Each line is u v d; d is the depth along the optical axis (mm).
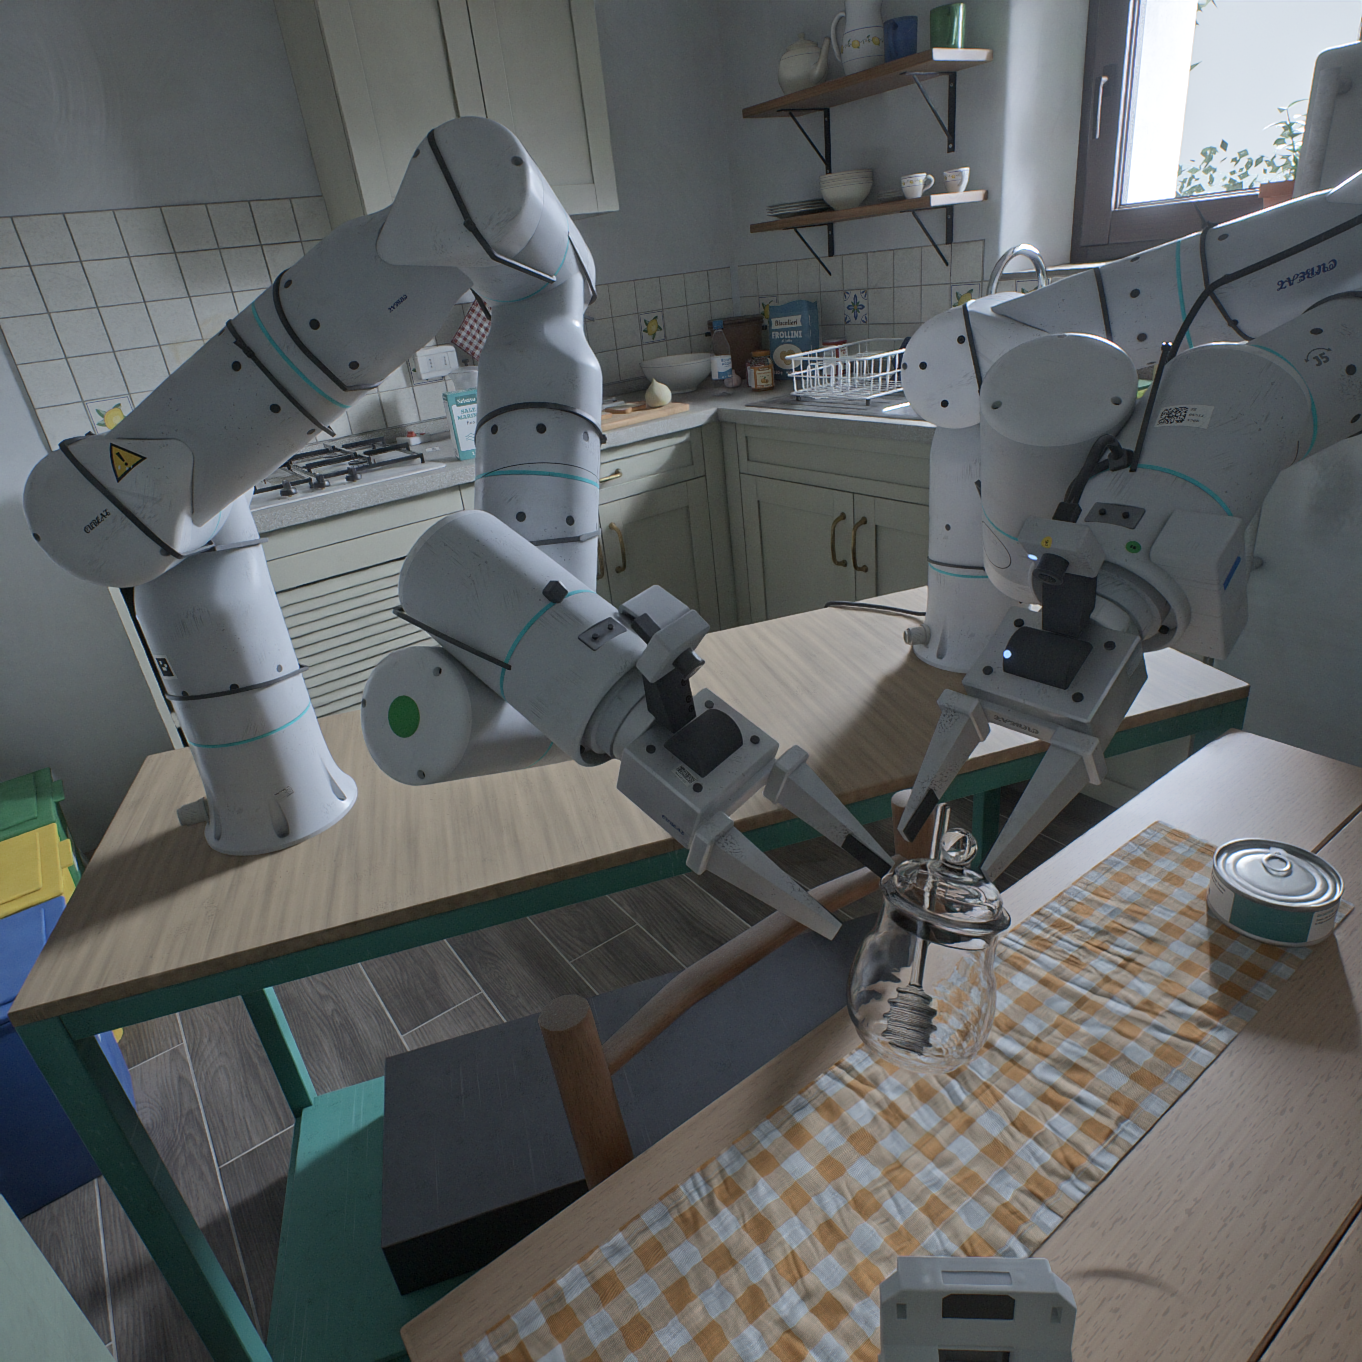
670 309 2992
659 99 2757
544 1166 1143
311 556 1999
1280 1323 458
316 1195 1254
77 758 2359
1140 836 815
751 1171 562
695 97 2827
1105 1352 452
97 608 2285
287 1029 1355
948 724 540
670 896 1986
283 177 2245
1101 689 496
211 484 721
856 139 2532
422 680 610
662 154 2819
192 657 829
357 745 1101
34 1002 742
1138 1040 617
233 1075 1662
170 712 1988
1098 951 695
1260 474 538
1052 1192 528
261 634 858
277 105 2193
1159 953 686
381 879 842
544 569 598
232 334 679
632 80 2692
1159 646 552
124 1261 1355
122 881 889
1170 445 538
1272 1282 472
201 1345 1232
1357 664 1400
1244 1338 451
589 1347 481
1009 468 621
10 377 2049
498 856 854
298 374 685
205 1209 1419
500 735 638
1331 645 1421
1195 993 648
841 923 494
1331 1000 630
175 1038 1765
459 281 679
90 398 2140
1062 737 493
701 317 3072
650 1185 562
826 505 2307
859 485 2187
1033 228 2302
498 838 882
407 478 2063
